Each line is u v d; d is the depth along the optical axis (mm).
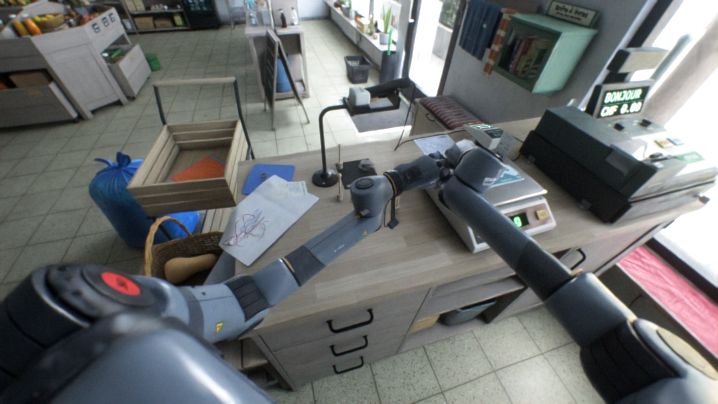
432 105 2284
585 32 1286
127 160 1480
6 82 2733
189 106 3251
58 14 2869
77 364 144
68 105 2806
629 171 815
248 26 2984
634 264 1260
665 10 1119
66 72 2692
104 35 3025
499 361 1360
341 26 5724
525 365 1347
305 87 3354
